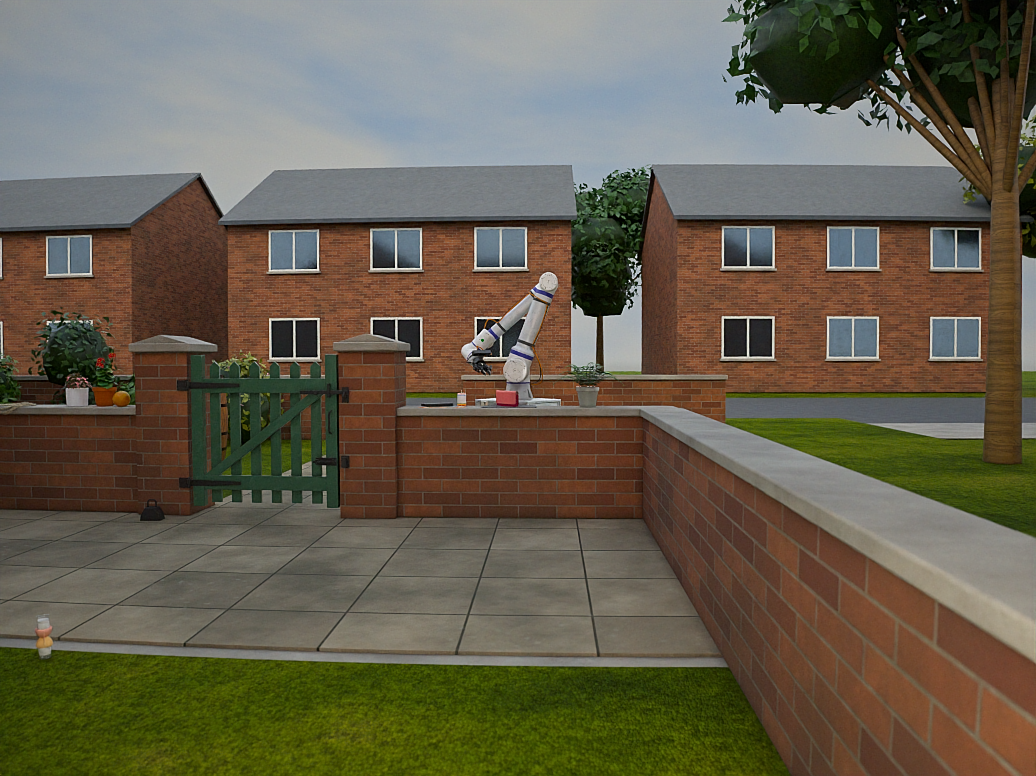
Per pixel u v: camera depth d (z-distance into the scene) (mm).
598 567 3179
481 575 3064
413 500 4203
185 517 4155
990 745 826
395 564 3227
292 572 3091
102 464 4268
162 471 4198
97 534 3714
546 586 2912
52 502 4288
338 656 2237
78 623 2434
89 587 2833
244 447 4181
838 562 1309
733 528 2082
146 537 3669
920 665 1002
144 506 4210
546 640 2344
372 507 4158
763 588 1779
